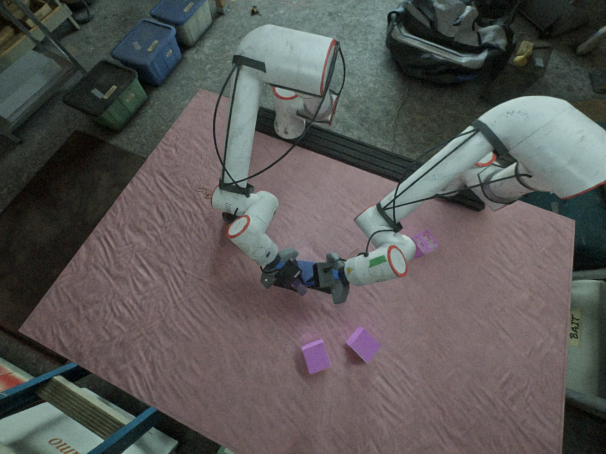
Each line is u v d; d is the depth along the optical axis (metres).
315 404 0.811
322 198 1.063
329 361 0.787
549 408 0.810
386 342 0.875
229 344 0.870
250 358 0.856
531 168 0.494
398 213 0.632
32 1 2.460
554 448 0.775
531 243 0.999
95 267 0.960
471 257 0.979
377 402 0.814
